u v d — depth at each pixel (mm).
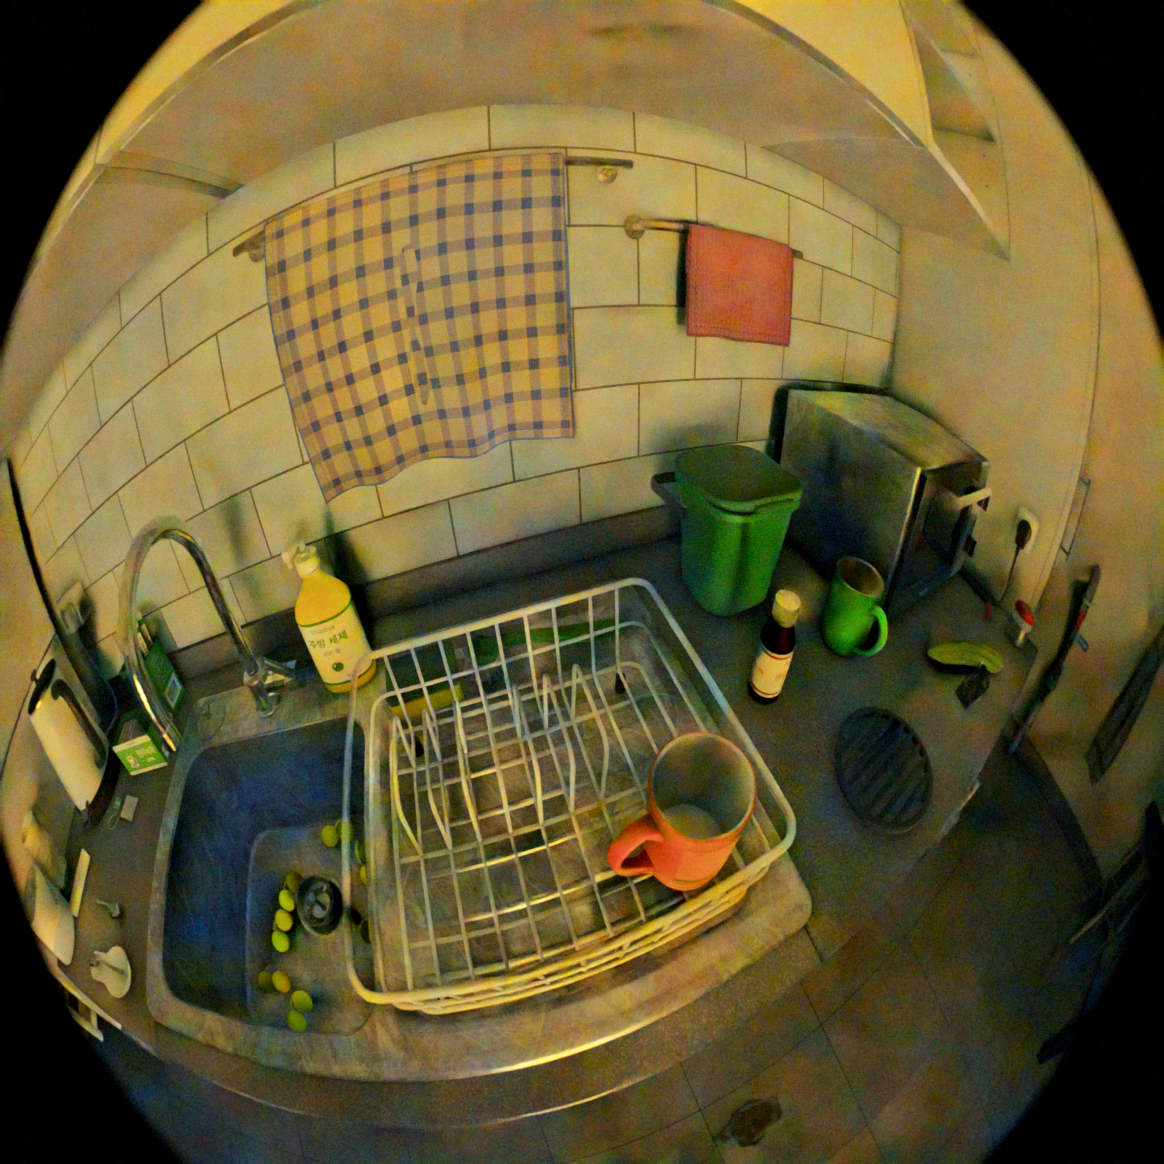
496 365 456
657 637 545
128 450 299
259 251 296
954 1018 474
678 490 693
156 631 438
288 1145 310
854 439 490
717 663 512
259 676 432
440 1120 168
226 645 510
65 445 195
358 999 348
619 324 524
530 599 618
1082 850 467
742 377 624
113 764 305
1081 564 660
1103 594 531
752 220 485
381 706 477
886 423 514
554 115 345
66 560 261
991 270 349
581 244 452
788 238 512
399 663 490
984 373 465
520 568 652
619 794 376
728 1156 459
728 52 183
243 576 487
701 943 282
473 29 154
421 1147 481
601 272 479
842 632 482
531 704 487
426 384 436
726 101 289
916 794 321
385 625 589
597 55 220
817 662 497
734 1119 543
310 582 420
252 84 87
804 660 502
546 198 364
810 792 371
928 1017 535
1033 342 312
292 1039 182
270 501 461
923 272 528
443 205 331
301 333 345
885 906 874
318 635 436
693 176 431
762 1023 736
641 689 496
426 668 483
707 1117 565
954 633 501
